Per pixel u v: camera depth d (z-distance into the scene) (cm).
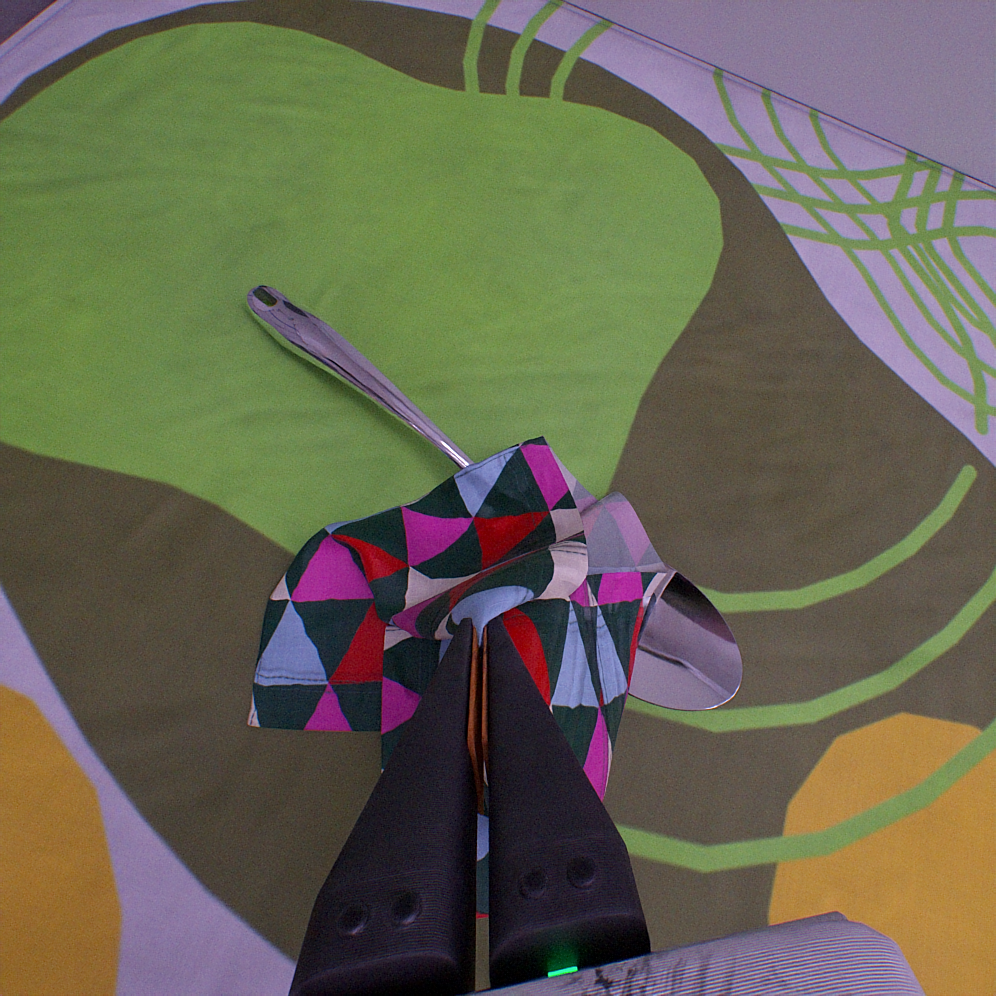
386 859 8.5
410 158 37.7
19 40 35.6
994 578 34.1
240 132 36.0
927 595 33.0
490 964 7.5
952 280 42.5
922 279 42.0
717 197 41.3
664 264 38.2
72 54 35.9
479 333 33.9
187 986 21.7
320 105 37.9
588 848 8.4
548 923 7.5
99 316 30.3
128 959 21.7
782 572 31.9
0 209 31.5
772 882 26.4
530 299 35.4
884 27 40.3
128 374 29.5
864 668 30.8
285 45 39.3
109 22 37.3
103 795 23.3
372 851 8.7
